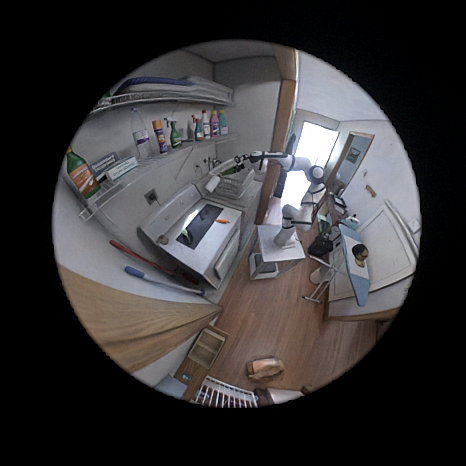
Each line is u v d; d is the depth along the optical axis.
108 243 0.354
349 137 1.539
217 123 0.856
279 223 2.233
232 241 1.032
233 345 0.922
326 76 0.412
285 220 0.787
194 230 0.919
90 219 0.326
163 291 0.436
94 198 0.396
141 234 0.850
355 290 0.596
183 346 0.252
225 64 0.534
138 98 0.282
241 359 0.803
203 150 1.211
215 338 0.418
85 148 0.235
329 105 1.166
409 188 0.348
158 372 0.116
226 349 0.885
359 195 1.216
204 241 0.858
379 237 0.710
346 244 0.909
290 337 0.957
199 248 0.815
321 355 0.706
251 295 1.355
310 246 1.766
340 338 0.796
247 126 1.041
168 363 0.165
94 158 0.313
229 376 0.645
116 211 0.575
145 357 0.069
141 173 0.669
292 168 0.629
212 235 0.899
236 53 0.381
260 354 0.839
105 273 0.159
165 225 0.872
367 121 0.834
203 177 1.217
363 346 0.560
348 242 0.927
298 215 0.688
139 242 0.847
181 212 1.005
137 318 0.107
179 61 0.324
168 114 0.607
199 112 0.854
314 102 1.341
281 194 2.764
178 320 0.206
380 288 0.500
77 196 0.285
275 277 1.460
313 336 0.916
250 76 0.600
